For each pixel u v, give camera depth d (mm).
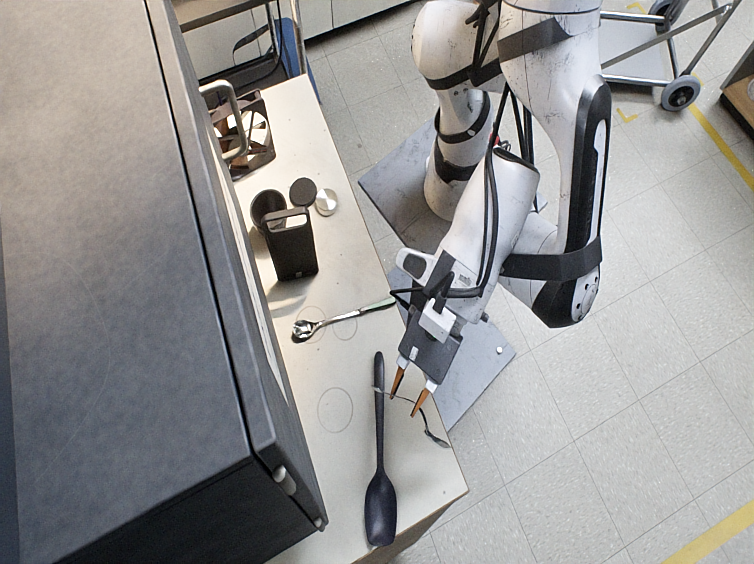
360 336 862
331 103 2270
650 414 1734
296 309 880
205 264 323
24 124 365
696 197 2094
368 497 749
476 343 1814
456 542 1569
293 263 877
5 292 311
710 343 1840
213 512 327
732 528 1597
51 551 257
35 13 409
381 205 1111
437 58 804
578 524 1593
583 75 501
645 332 1853
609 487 1638
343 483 768
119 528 262
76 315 307
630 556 1560
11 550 250
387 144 2182
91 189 344
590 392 1762
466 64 798
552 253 586
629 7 2546
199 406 286
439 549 1560
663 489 1639
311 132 1036
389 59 2383
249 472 299
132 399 287
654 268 1959
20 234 329
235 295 314
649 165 2156
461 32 781
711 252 1991
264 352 381
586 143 511
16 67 386
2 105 371
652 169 2148
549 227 621
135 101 375
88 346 299
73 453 275
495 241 565
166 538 320
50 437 279
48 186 344
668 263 1969
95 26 405
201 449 277
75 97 376
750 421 1730
